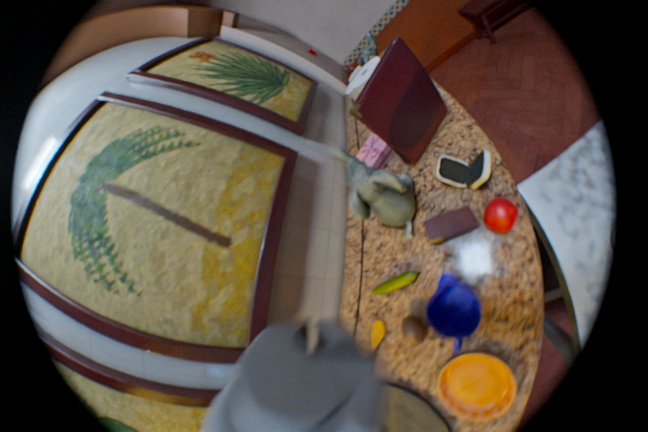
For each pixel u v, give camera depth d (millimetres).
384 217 353
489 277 146
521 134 331
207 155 379
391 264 377
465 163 230
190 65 385
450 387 92
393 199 324
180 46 340
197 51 417
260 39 664
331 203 630
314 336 410
